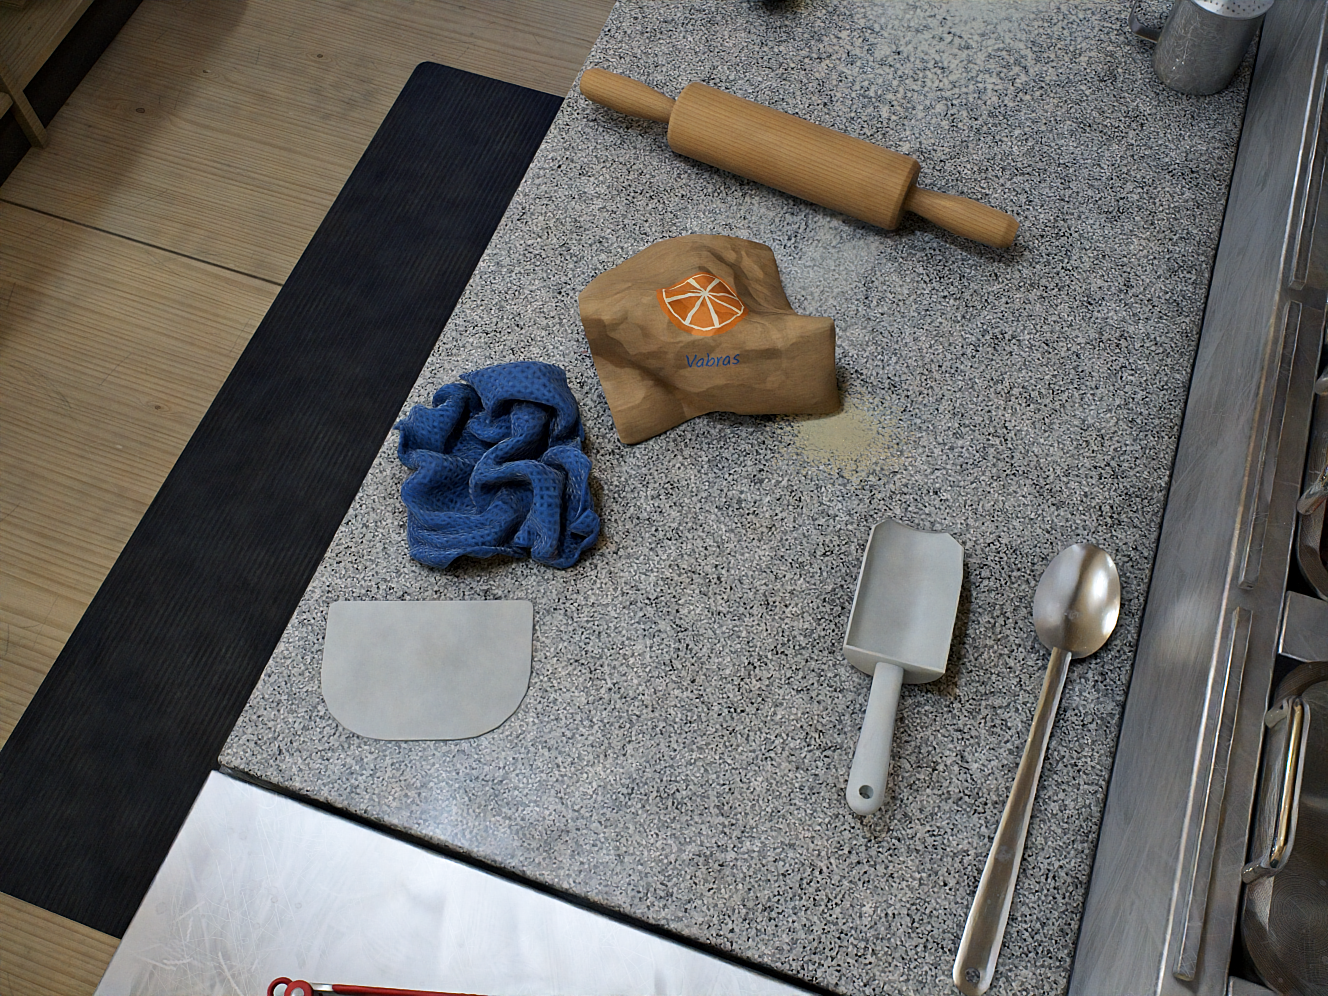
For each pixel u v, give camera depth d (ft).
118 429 6.478
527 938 2.528
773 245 3.307
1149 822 2.302
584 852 2.604
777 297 3.135
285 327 6.748
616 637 2.816
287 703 2.747
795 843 2.613
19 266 6.942
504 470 2.851
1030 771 2.656
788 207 3.364
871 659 2.697
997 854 2.584
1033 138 3.473
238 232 7.048
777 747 2.704
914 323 3.197
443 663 2.781
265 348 6.688
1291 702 2.045
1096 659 2.794
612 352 2.964
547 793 2.659
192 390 6.583
